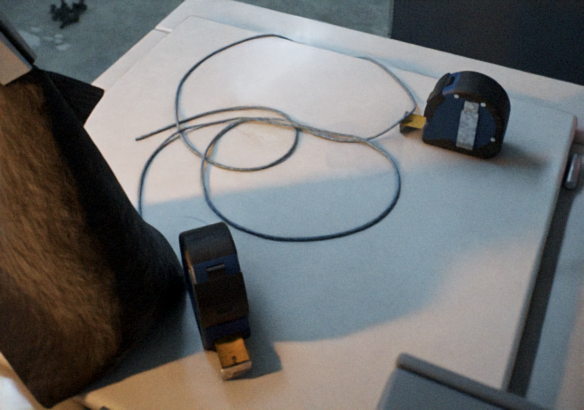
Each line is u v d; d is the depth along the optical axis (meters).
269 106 0.737
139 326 0.506
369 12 2.641
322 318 0.542
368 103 0.740
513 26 1.817
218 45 0.822
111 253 0.486
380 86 0.761
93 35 2.532
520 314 0.545
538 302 0.575
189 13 0.911
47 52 2.453
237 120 0.720
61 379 0.498
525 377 0.525
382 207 0.629
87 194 0.471
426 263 0.581
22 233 0.493
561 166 0.668
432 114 0.667
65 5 2.626
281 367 0.511
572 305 0.572
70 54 2.443
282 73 0.780
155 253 0.528
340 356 0.518
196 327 0.537
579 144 0.723
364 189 0.645
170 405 0.490
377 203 0.632
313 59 0.800
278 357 0.517
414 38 1.962
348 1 2.701
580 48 1.773
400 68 0.818
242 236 0.604
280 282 0.568
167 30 0.883
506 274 0.573
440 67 0.819
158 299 0.521
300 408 0.488
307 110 0.731
